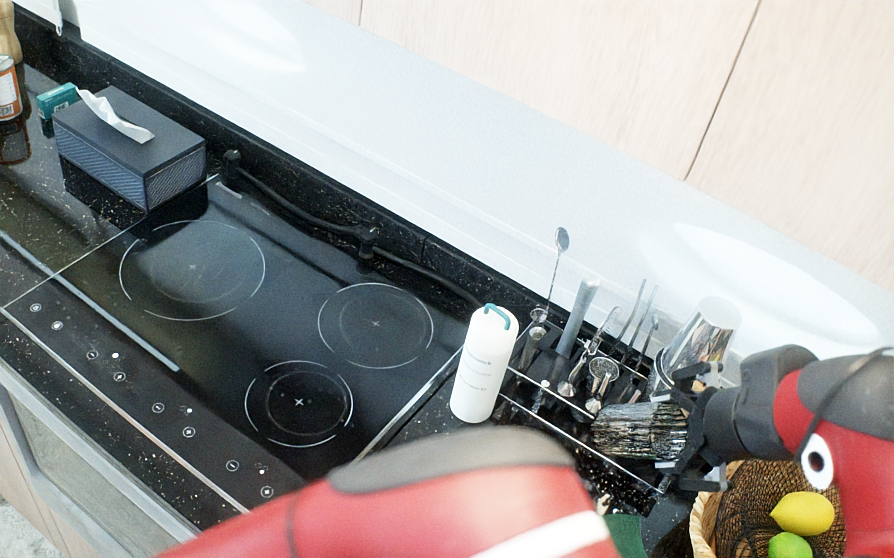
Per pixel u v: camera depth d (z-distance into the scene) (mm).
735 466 1035
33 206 1292
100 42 1523
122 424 1026
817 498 956
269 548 393
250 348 1148
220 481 987
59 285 1171
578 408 1088
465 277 1275
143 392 1062
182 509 955
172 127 1362
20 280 1171
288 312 1210
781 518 962
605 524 1007
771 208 709
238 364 1124
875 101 604
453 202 1209
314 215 1388
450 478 373
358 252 1338
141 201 1309
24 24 1635
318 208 1391
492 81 809
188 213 1333
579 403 1094
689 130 715
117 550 1316
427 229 1282
